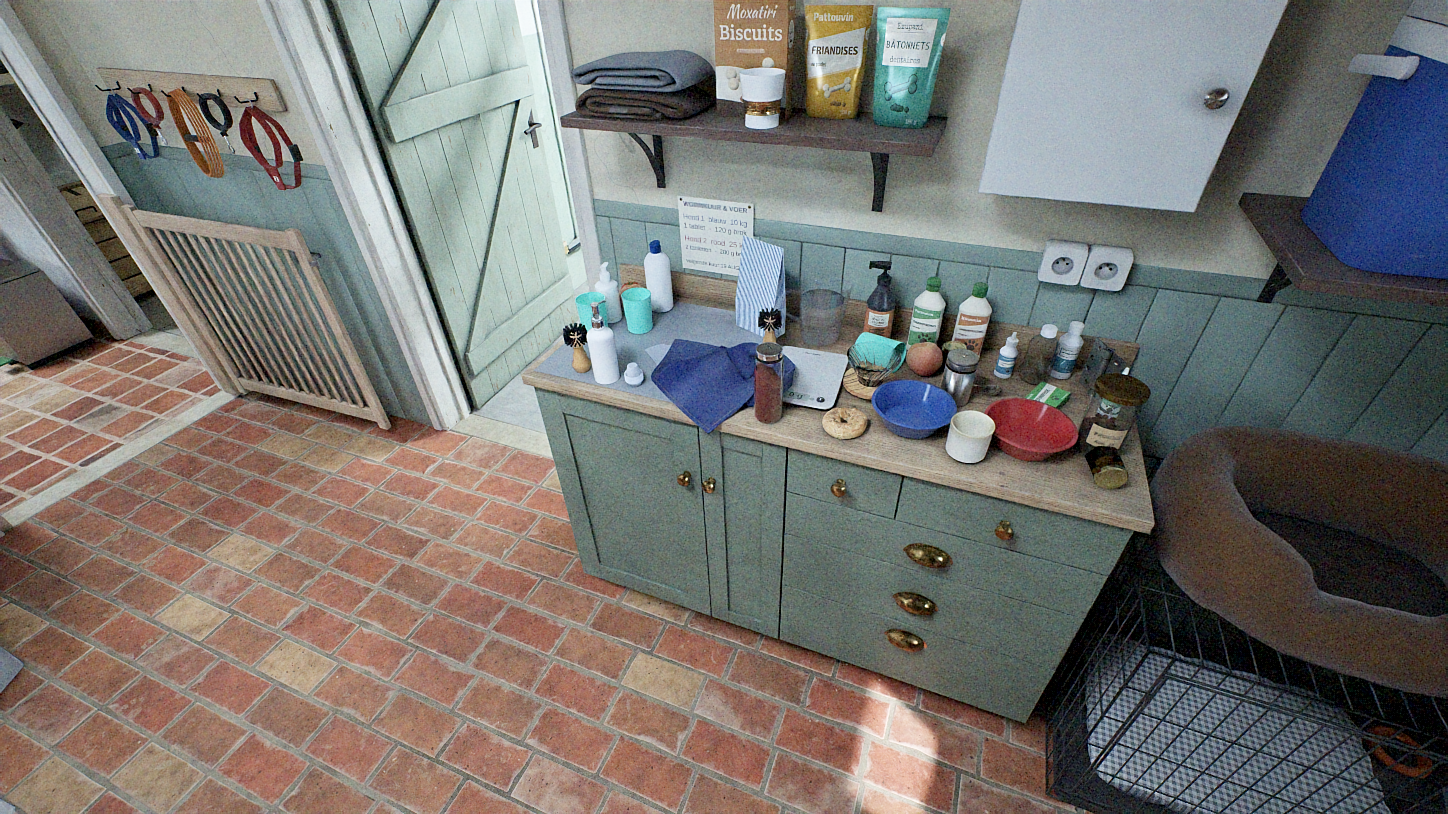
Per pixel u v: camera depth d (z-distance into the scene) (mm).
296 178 2035
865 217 1459
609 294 1598
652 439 1461
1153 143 1041
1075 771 1522
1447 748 1535
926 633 1482
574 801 1517
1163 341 1362
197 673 1814
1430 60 805
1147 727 1565
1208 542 1096
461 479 2436
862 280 1545
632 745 1618
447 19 2194
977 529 1234
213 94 1955
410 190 2209
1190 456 1227
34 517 2334
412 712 1704
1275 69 1050
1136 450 1203
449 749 1623
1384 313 1183
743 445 1346
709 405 1336
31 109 3416
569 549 2142
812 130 1205
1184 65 970
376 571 2089
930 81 1139
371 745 1636
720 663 1793
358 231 2132
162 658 1855
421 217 2277
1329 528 1291
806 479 1333
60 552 2194
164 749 1643
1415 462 1183
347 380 2505
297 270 2219
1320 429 1346
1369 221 866
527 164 2772
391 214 2179
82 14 2054
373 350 2538
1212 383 1374
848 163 1403
